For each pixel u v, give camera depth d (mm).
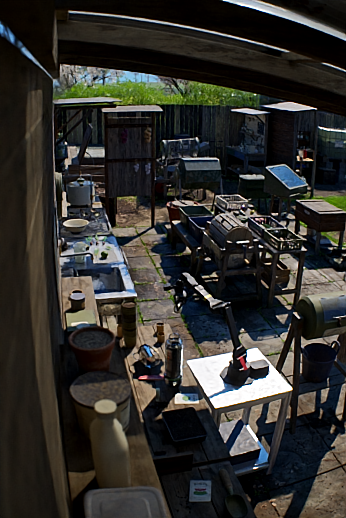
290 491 2526
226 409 2341
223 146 12005
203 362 2727
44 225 1182
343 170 12018
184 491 1613
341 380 3187
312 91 2215
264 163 10819
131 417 1101
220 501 1548
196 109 11519
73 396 991
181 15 802
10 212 464
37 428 507
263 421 3274
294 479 2636
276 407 3429
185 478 1686
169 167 10082
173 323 4761
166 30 1600
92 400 984
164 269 6129
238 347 2536
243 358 2544
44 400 671
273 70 1507
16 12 290
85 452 970
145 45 1394
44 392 693
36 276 782
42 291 916
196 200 9618
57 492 604
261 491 2565
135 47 1391
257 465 2644
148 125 7238
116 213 8586
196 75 2686
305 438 3042
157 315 4925
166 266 6203
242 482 2666
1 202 398
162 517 620
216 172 8059
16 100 537
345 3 706
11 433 316
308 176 12591
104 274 3877
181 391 2424
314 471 2683
